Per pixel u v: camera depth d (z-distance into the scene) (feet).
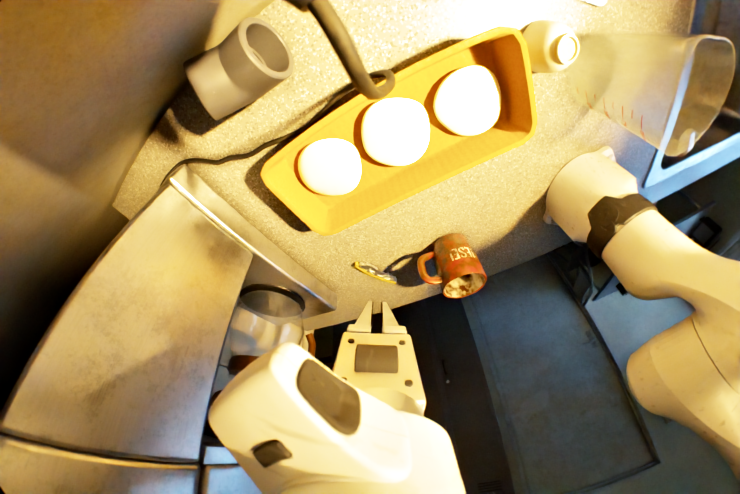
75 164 0.345
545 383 4.265
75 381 0.249
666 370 0.419
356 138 0.826
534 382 4.423
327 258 1.364
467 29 0.546
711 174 1.949
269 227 1.140
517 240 1.386
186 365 0.543
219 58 0.421
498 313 6.048
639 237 0.603
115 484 0.209
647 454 2.034
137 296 0.480
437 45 0.591
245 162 0.853
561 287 5.454
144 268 0.527
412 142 0.791
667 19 0.339
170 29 0.287
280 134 0.789
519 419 4.061
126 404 0.334
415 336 5.247
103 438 0.245
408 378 0.452
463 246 1.191
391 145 0.797
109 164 0.554
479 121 0.740
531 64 0.582
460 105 0.689
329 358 6.282
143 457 0.301
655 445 1.972
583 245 4.056
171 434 0.396
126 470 0.248
